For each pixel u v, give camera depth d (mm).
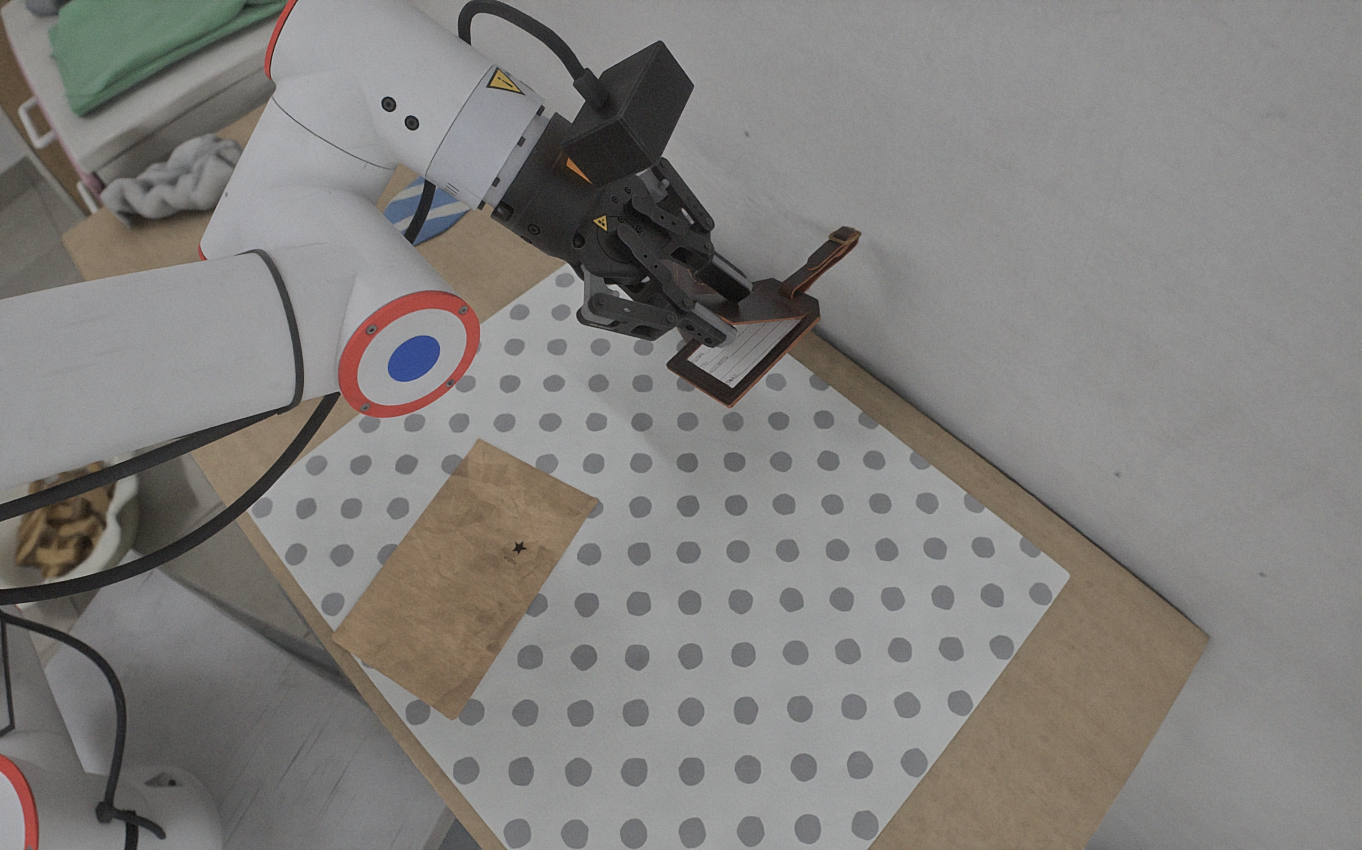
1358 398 365
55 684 638
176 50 842
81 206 1440
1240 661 573
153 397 279
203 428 315
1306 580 469
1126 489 553
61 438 256
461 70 377
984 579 586
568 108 790
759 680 548
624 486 624
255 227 370
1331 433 391
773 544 599
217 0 894
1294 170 320
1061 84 384
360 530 603
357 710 640
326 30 346
